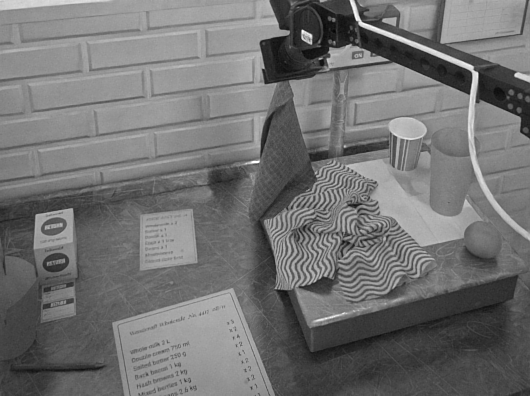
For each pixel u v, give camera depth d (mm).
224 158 1424
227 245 1256
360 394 986
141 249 1235
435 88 1534
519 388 1004
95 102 1276
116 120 1305
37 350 1036
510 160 1713
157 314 1105
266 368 1020
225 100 1367
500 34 1503
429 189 1282
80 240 1255
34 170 1292
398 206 1234
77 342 1051
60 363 1008
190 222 1306
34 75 1215
